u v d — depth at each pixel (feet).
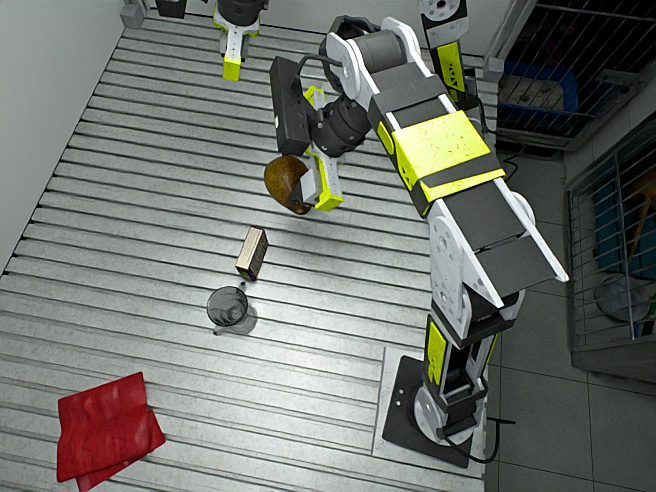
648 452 4.575
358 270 2.512
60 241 2.555
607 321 5.111
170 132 2.869
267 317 2.397
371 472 2.109
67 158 2.778
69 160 2.776
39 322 2.371
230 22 1.735
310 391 2.287
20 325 2.361
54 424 2.173
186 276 2.483
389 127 1.113
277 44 3.186
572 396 4.779
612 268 5.205
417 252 2.562
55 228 2.588
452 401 1.689
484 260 0.943
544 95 5.362
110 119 2.901
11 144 2.379
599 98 4.956
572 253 5.211
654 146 5.224
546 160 5.975
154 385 2.287
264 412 2.207
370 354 2.327
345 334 2.406
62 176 2.755
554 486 4.438
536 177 5.867
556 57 5.716
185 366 2.291
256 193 2.718
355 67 1.210
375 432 2.127
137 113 2.927
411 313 2.418
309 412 2.210
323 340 2.353
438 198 1.011
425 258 2.553
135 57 3.116
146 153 2.802
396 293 2.462
